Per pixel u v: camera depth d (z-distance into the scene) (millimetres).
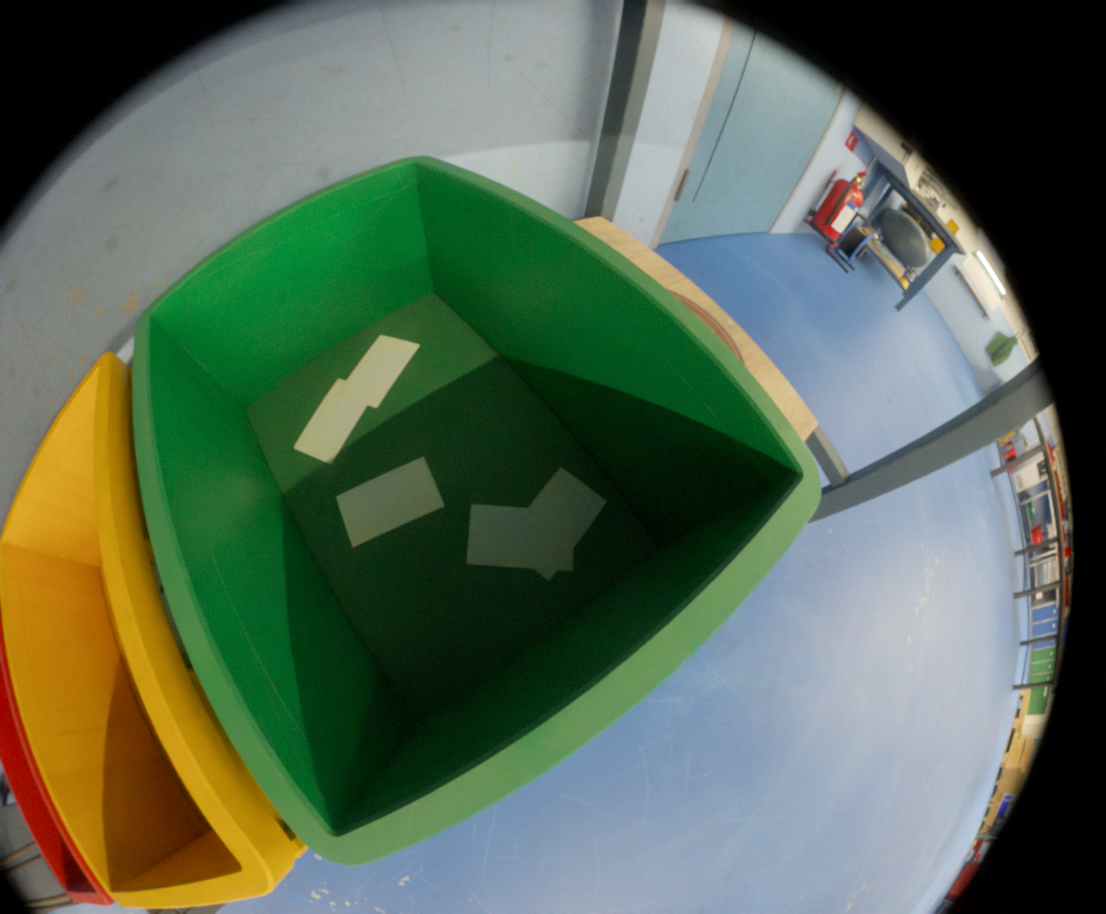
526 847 436
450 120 220
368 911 402
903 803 365
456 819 108
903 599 493
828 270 739
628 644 126
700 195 496
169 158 84
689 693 478
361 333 359
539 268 203
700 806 439
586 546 313
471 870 427
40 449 145
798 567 512
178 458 158
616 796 450
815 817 410
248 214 218
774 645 488
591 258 161
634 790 451
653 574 210
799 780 434
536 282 218
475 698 227
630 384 215
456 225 233
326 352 355
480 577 308
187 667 158
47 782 88
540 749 113
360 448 331
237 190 180
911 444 229
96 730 192
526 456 328
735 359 143
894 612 488
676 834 431
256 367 306
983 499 562
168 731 110
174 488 143
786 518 128
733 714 469
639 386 208
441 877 423
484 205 188
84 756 155
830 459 373
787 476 142
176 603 122
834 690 465
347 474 326
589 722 114
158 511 130
